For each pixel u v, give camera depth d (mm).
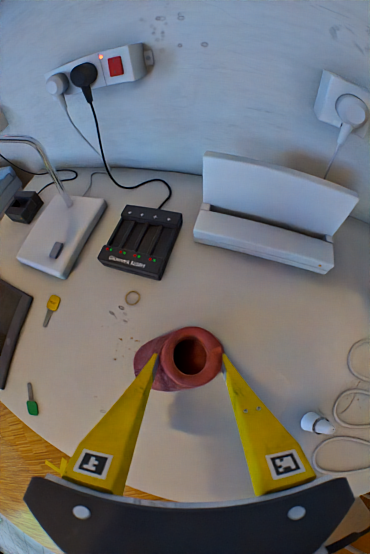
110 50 140
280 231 265
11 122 284
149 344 214
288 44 116
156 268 257
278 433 74
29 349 239
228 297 262
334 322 236
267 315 249
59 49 143
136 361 215
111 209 337
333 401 191
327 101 141
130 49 143
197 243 298
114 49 139
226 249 291
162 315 256
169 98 235
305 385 206
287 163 282
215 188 261
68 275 287
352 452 149
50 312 261
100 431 75
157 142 318
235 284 269
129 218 301
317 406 192
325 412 186
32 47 121
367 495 371
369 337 220
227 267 280
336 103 136
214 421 199
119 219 326
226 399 209
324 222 244
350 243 287
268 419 86
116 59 153
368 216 294
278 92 184
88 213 309
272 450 64
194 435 192
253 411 95
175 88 218
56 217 313
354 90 111
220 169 230
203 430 194
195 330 167
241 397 110
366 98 110
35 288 281
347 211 211
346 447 156
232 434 190
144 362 204
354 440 155
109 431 77
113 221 325
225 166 224
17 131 312
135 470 170
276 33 107
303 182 205
